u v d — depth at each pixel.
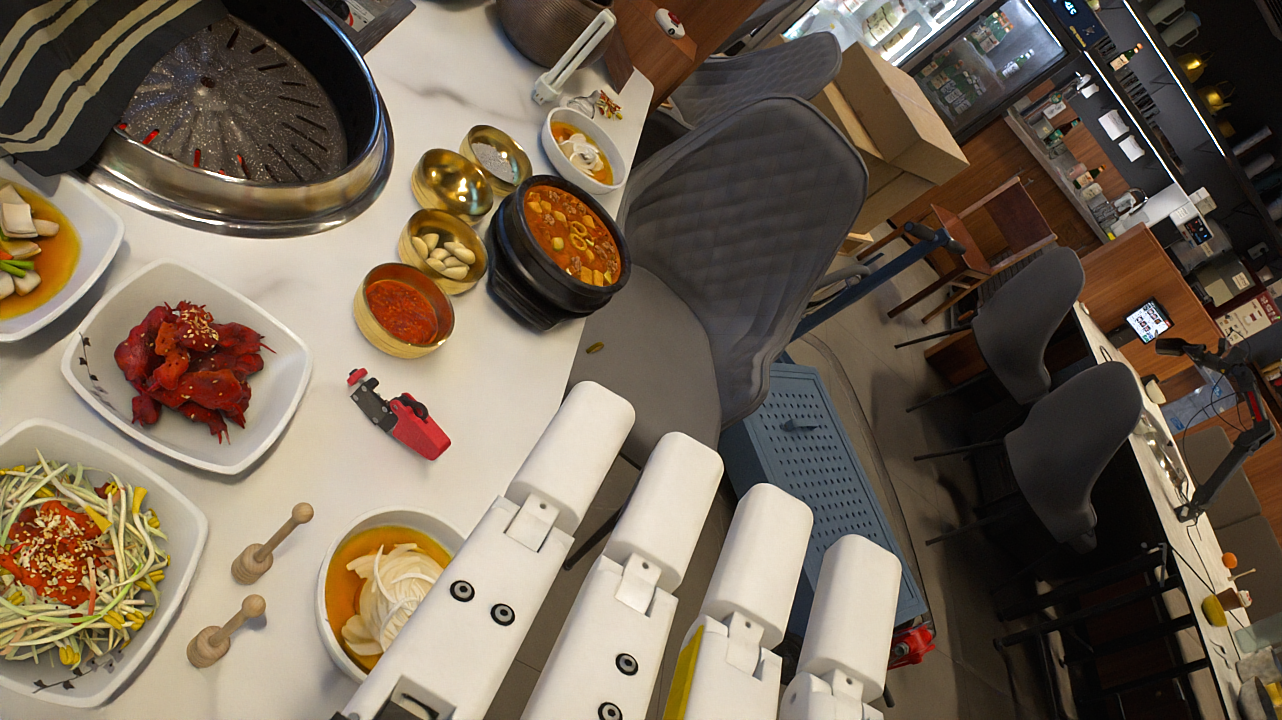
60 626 0.371
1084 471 2.417
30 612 0.363
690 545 0.132
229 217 0.614
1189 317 3.372
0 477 0.399
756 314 1.590
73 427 0.460
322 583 0.484
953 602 2.685
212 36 0.740
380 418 0.610
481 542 0.114
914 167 3.075
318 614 0.478
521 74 1.064
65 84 0.535
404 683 0.091
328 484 0.564
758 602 0.128
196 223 0.593
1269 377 5.429
